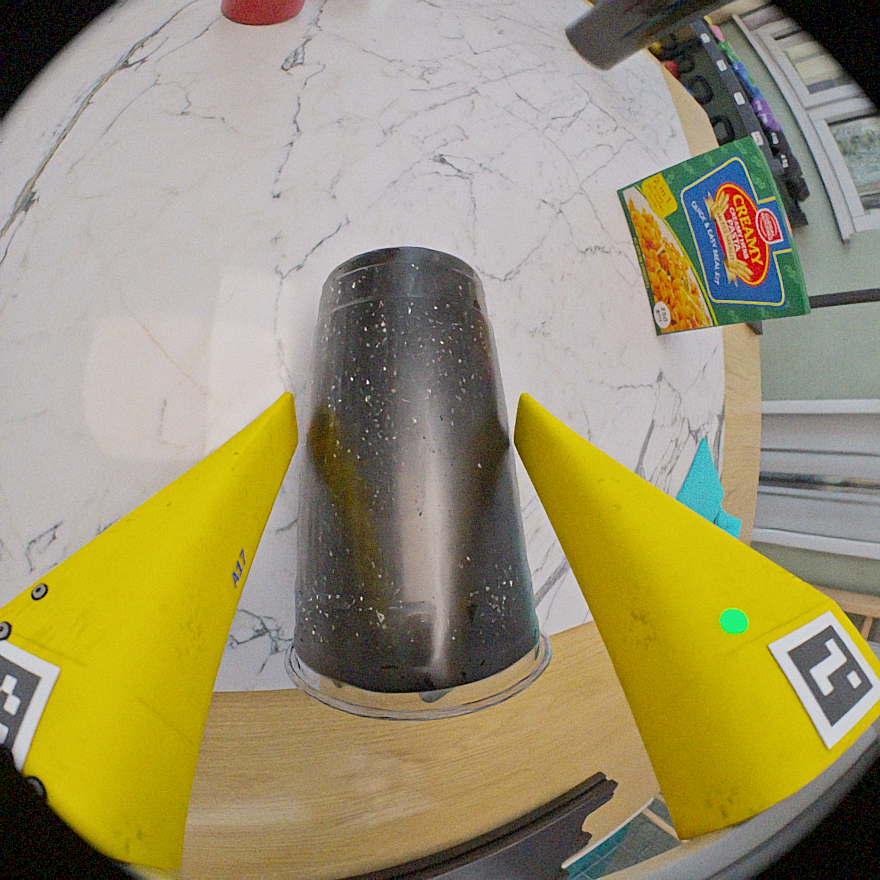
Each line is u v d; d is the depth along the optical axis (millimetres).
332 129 156
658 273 264
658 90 351
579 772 277
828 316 829
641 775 359
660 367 289
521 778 236
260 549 150
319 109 152
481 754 214
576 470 82
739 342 405
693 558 51
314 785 157
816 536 807
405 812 185
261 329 149
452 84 190
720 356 360
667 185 227
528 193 218
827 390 857
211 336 138
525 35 226
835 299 309
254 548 78
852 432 738
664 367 292
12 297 88
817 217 788
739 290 211
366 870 168
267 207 145
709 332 345
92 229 106
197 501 60
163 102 111
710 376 343
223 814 127
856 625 658
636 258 276
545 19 242
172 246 126
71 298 105
